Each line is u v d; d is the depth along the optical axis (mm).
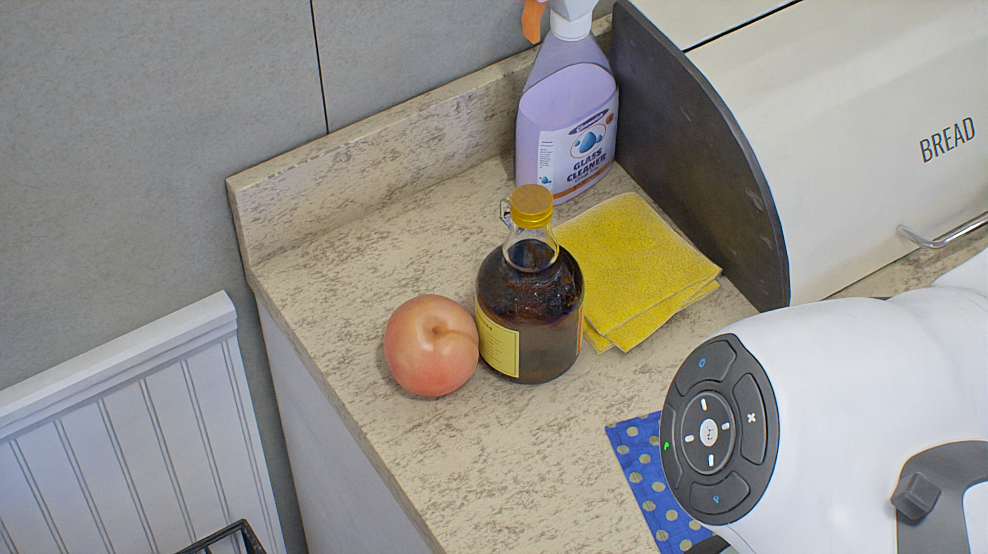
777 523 542
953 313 608
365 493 1331
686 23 1257
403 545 1286
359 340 1275
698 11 1266
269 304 1320
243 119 1230
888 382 559
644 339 1259
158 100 1166
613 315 1263
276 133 1262
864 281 1315
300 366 1339
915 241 1276
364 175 1325
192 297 1345
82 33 1083
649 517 1163
